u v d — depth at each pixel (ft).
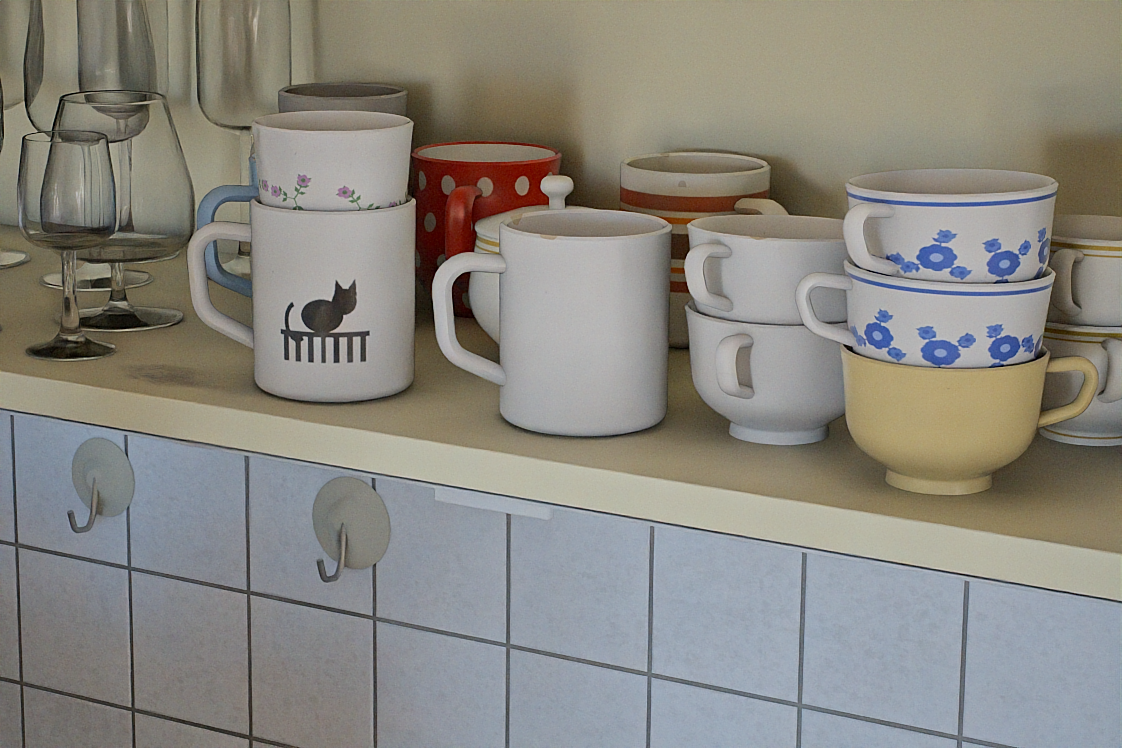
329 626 5.824
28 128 6.006
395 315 4.482
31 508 6.208
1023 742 5.031
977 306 3.843
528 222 4.401
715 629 5.329
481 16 5.350
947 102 4.879
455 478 4.234
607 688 5.485
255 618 5.926
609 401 4.250
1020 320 3.879
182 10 5.727
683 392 4.581
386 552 5.709
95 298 5.300
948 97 4.876
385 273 4.449
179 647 6.054
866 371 3.923
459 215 4.960
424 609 5.685
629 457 4.161
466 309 5.141
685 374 4.712
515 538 5.534
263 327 4.490
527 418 4.284
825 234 4.373
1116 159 4.736
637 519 4.403
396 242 4.457
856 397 3.961
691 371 4.288
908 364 3.887
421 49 5.436
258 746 5.988
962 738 5.100
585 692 5.515
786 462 4.142
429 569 5.659
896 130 4.940
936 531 3.824
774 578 5.240
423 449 4.255
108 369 4.705
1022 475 4.081
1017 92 4.807
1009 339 3.877
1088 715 4.954
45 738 6.318
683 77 5.144
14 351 4.836
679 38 5.133
